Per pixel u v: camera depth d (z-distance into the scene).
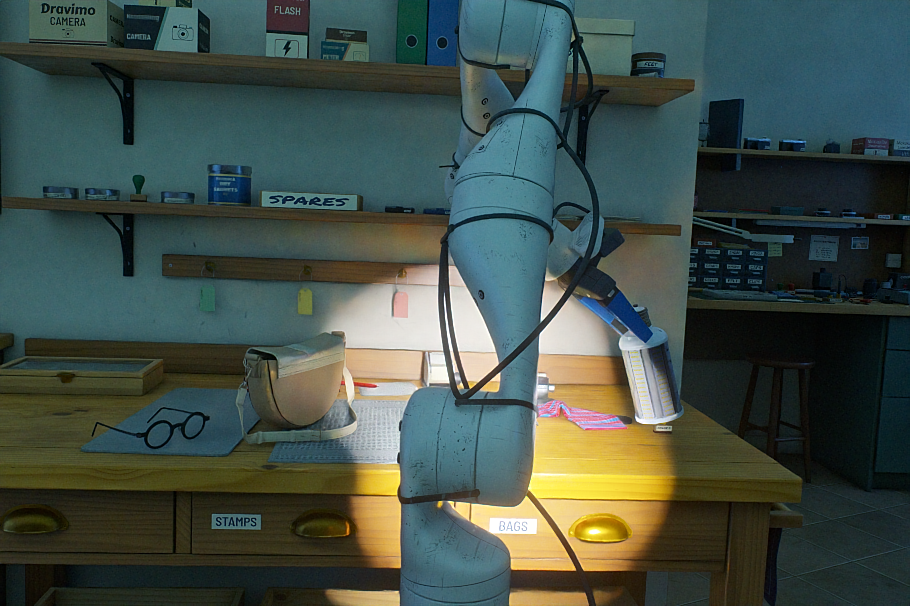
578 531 1.252
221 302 1.849
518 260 0.658
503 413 0.613
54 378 1.581
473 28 0.747
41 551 1.216
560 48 0.730
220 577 1.912
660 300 1.913
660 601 1.988
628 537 1.269
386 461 1.226
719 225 3.658
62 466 1.165
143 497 1.217
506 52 0.761
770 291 3.799
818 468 3.962
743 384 4.165
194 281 1.840
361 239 1.854
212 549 1.231
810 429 4.136
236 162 1.820
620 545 1.272
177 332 1.849
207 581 1.911
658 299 1.912
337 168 1.835
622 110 1.863
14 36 1.764
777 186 4.057
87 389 1.590
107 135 1.797
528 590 1.694
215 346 1.836
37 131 1.786
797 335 4.106
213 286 1.844
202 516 1.225
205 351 1.836
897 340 3.548
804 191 4.069
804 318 4.099
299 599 1.697
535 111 0.702
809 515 3.293
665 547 1.277
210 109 1.805
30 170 1.794
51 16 1.607
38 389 1.581
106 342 1.820
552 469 1.231
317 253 1.851
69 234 1.813
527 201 0.675
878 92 4.059
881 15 4.021
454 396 0.622
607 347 1.916
